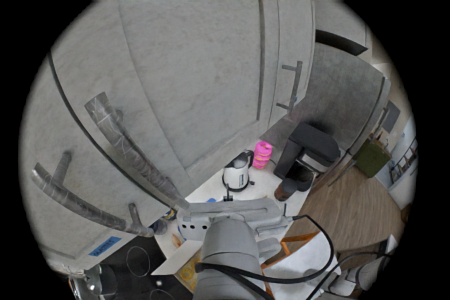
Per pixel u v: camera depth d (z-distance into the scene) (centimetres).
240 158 54.2
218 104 14.0
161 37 5.4
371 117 20.7
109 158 7.7
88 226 7.6
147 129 8.9
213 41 8.3
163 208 16.2
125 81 5.5
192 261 40.2
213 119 14.9
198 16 5.5
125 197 10.2
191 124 12.9
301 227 110.5
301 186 57.5
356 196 107.2
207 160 17.7
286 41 13.7
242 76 13.8
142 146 9.3
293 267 34.4
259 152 61.7
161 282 33.0
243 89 15.5
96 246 8.4
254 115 21.9
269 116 25.6
